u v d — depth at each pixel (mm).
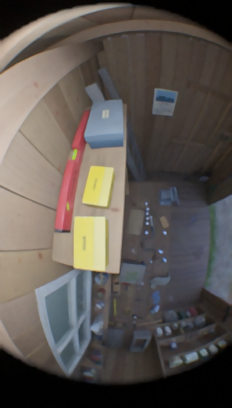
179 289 1530
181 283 1566
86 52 227
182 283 1562
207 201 1928
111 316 868
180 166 1880
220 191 1515
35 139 232
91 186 300
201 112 764
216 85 460
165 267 1002
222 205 1879
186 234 1844
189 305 1348
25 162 213
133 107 971
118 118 340
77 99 400
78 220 268
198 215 1908
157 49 356
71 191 325
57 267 328
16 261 172
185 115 930
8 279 133
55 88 243
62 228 276
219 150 1188
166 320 1113
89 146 404
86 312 531
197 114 866
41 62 96
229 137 962
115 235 307
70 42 187
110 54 453
